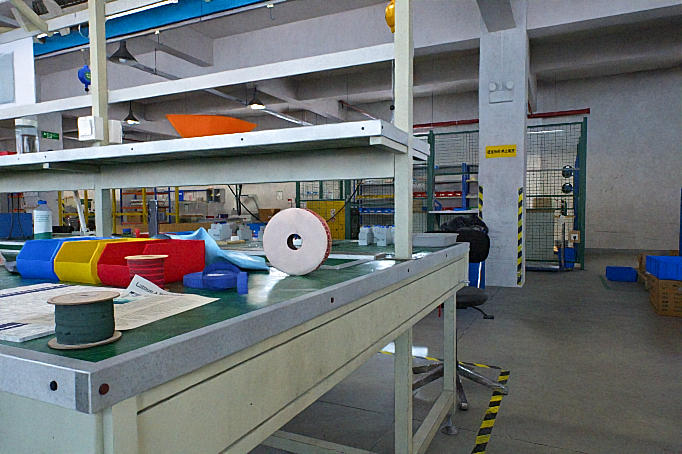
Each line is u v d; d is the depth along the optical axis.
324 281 0.865
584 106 9.441
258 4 2.178
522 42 5.208
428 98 10.814
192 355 0.475
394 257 1.277
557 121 9.665
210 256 1.017
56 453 0.427
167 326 0.528
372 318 0.971
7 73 2.059
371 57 1.313
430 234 1.941
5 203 17.513
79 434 0.399
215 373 0.526
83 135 1.736
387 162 1.264
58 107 1.914
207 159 1.536
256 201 13.055
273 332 0.610
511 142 5.303
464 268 1.892
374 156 1.280
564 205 8.066
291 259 0.948
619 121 9.190
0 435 0.465
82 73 2.701
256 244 1.890
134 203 11.928
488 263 5.471
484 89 5.406
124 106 10.937
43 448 0.435
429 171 7.804
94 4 1.736
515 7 5.098
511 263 5.360
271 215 12.179
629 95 9.100
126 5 1.720
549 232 7.124
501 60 5.300
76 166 1.680
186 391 0.489
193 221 14.095
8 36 2.037
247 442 0.583
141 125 11.384
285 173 1.407
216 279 0.794
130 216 11.832
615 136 9.230
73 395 0.382
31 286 0.800
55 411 0.425
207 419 0.518
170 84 1.645
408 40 1.224
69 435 0.418
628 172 9.162
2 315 0.573
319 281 0.866
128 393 0.406
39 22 1.890
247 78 1.501
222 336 0.517
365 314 0.935
